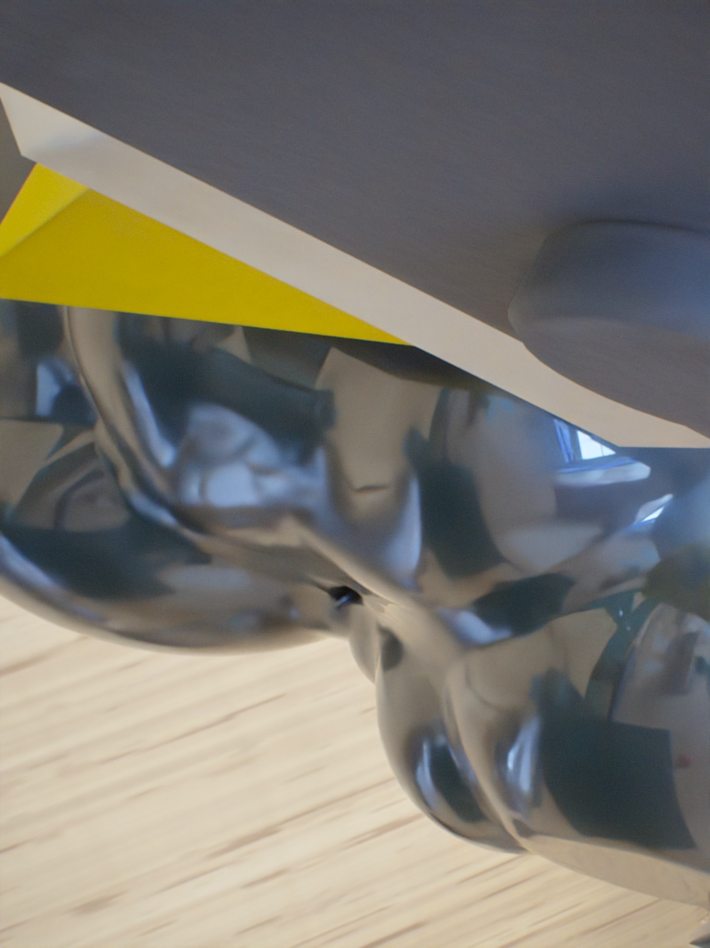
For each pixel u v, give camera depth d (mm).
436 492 104
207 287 83
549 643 106
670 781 104
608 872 116
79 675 207
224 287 82
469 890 242
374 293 58
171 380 112
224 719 217
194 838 220
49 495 123
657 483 103
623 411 62
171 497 118
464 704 112
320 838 229
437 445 103
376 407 105
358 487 108
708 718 102
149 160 53
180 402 113
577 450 102
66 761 209
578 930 254
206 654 132
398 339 79
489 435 102
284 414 109
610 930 256
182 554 123
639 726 104
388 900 237
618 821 106
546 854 117
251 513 115
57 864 213
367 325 78
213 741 218
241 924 227
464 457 102
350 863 232
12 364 122
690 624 103
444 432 103
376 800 231
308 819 227
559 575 105
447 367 103
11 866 210
